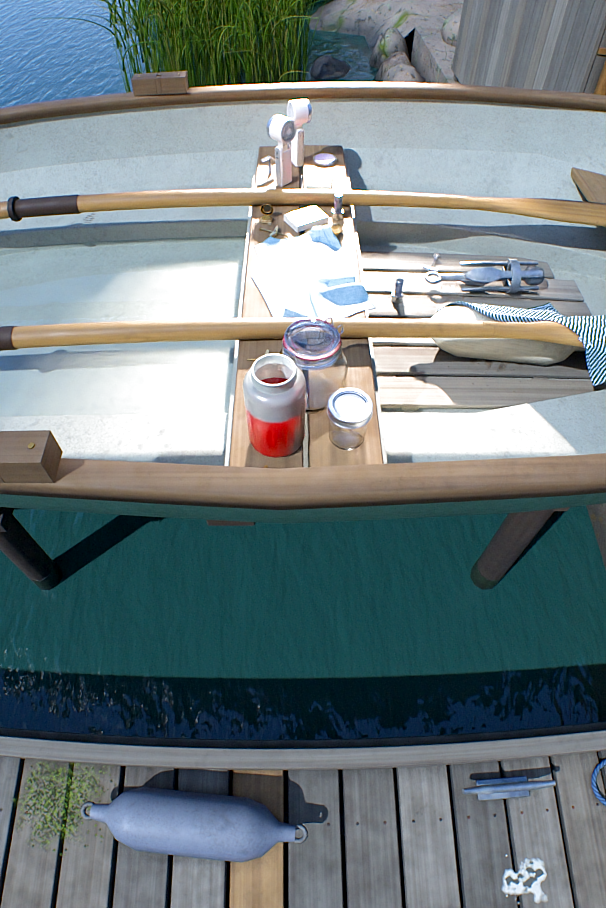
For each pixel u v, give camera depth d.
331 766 1.123
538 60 2.169
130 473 0.713
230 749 1.141
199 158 1.617
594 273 1.521
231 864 1.041
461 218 1.557
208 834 0.977
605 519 1.809
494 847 1.057
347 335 1.068
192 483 0.705
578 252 1.488
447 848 1.059
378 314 1.388
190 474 0.713
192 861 1.040
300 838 1.020
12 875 1.005
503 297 1.458
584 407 1.143
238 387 1.013
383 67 4.116
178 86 1.451
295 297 1.157
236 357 1.088
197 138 1.586
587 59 1.778
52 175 1.598
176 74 1.440
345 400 0.888
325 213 1.358
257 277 1.196
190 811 1.004
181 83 1.444
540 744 1.142
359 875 1.031
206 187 1.643
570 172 1.579
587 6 1.734
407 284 1.461
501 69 2.595
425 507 0.812
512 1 2.371
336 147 1.584
